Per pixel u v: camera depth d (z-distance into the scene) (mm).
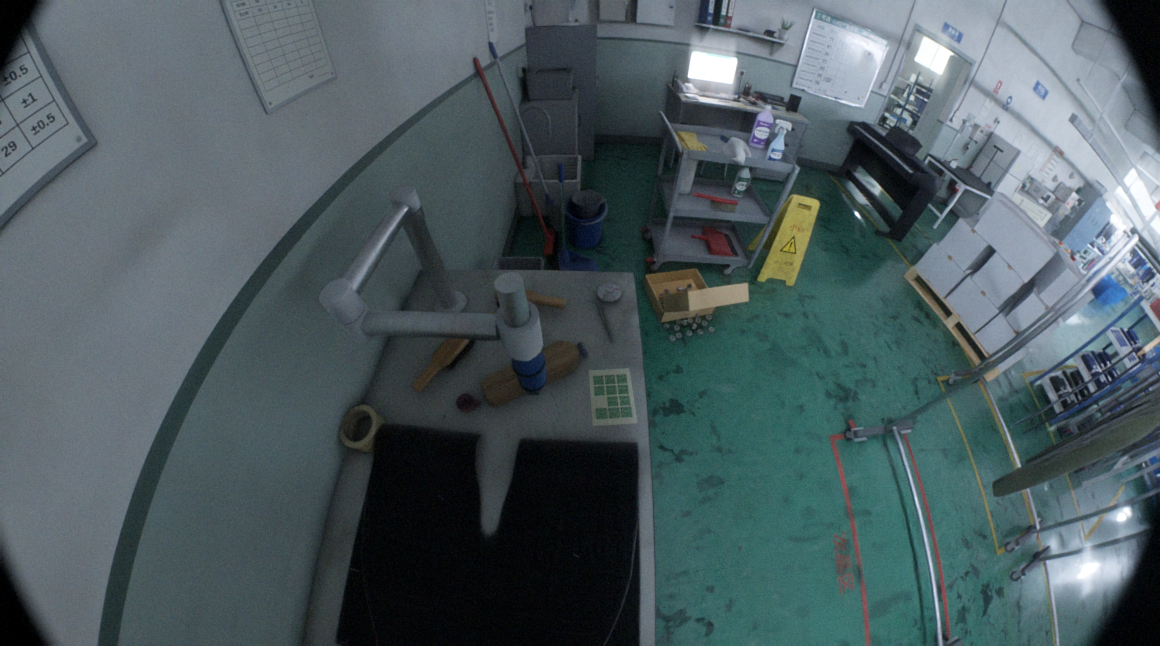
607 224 2386
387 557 474
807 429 1347
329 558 463
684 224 2155
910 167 1922
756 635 815
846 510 1072
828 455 1251
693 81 2751
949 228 2690
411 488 564
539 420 670
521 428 659
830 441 1293
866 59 2082
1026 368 1340
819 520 1069
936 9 1331
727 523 1122
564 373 720
